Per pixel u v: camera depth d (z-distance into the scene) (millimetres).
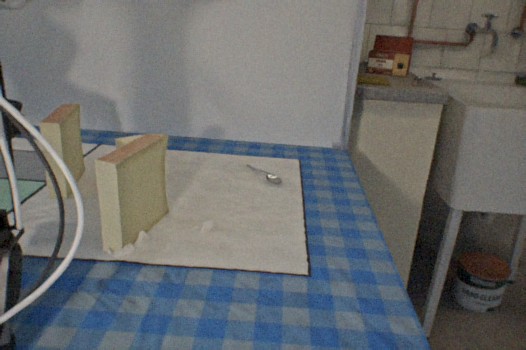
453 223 1486
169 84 1167
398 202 1448
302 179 971
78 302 542
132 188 644
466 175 1406
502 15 1792
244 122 1194
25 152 1012
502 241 2141
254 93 1167
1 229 430
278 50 1129
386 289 609
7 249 421
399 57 1527
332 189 929
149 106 1188
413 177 1418
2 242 424
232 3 1095
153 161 693
